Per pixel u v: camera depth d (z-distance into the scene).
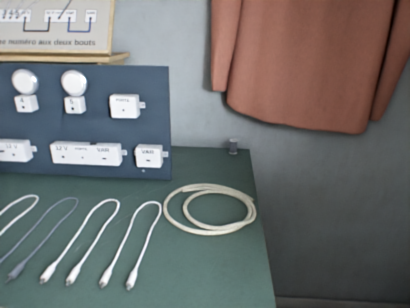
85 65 0.674
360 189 1.045
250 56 0.835
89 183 0.755
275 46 0.798
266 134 0.988
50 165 0.785
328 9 0.762
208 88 0.940
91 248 0.532
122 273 0.484
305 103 0.864
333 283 1.224
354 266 1.182
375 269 1.181
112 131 0.734
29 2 0.761
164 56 0.910
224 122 0.981
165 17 0.866
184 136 1.010
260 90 0.858
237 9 0.782
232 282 0.471
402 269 1.173
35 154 0.774
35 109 0.709
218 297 0.444
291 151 1.005
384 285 1.211
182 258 0.518
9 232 0.573
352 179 1.031
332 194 1.060
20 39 0.753
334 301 1.251
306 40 0.802
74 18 0.750
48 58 0.740
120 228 0.591
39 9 0.758
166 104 0.698
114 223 0.606
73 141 0.752
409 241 1.118
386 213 1.076
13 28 0.757
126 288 0.448
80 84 0.679
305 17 0.781
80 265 0.489
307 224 1.117
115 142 0.746
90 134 0.741
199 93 0.948
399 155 0.985
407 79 0.888
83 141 0.750
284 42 0.794
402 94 0.906
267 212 1.108
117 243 0.550
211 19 0.817
